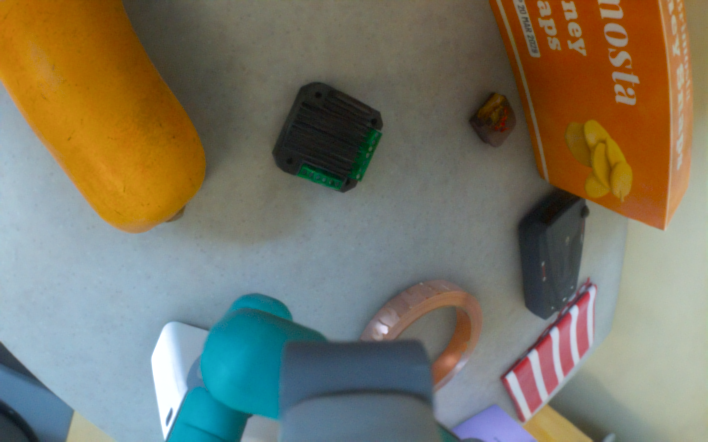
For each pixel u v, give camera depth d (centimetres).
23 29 6.7
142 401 18.6
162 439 20.1
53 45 7.6
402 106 19.8
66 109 8.7
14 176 11.7
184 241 16.9
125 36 9.5
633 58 13.9
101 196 10.7
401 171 21.3
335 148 17.4
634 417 56.3
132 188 10.8
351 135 17.5
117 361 17.1
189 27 13.5
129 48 9.7
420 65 19.3
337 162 18.1
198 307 18.4
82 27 8.0
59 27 7.4
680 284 36.4
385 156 20.4
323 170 17.9
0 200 11.6
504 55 21.7
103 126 9.5
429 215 23.4
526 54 20.3
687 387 40.1
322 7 15.8
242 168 17.1
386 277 23.6
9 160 11.4
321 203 19.7
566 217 26.9
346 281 22.3
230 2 13.9
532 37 18.9
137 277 16.3
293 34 15.8
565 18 15.9
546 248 27.1
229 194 17.2
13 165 11.5
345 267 21.9
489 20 20.3
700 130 25.6
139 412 18.7
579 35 15.9
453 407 34.5
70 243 14.1
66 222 13.7
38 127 8.9
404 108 19.9
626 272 45.3
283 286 20.4
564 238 27.8
